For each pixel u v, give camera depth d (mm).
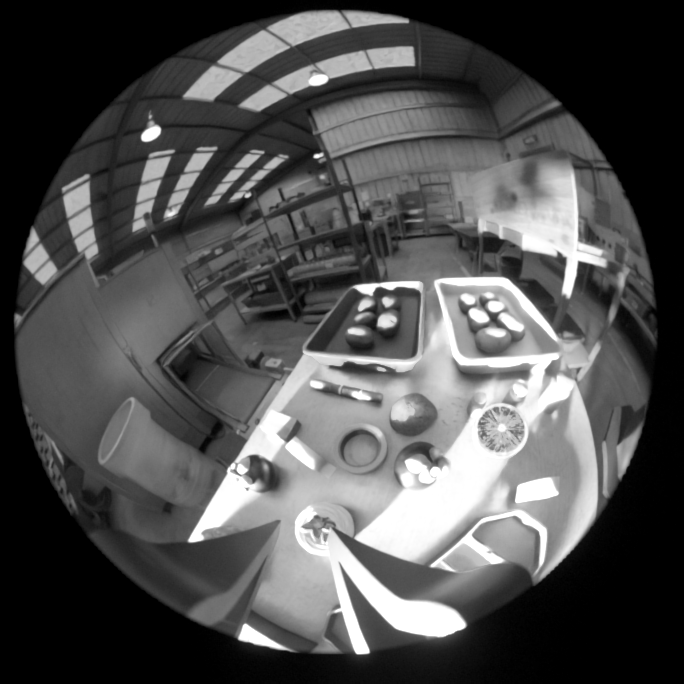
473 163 2785
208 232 10553
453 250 3100
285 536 127
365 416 259
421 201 3897
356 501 158
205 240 10476
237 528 119
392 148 3506
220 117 2197
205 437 1043
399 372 299
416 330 374
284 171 9375
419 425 202
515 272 1146
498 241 1562
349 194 5025
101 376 415
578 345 469
